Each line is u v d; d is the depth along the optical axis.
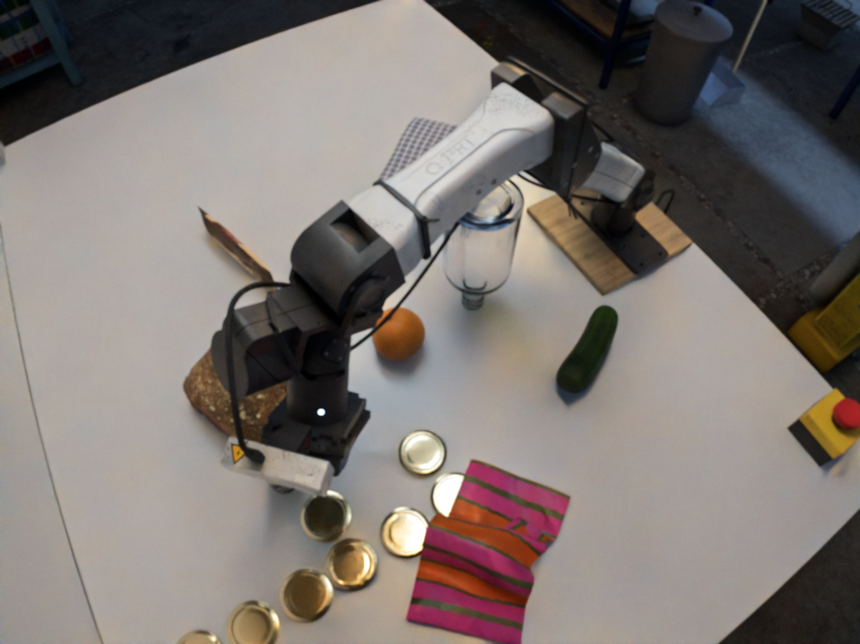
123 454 0.694
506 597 0.613
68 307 0.807
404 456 0.690
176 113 1.029
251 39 2.533
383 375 0.755
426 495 0.676
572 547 0.645
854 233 1.969
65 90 2.380
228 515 0.660
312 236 0.440
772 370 0.762
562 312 0.807
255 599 0.612
